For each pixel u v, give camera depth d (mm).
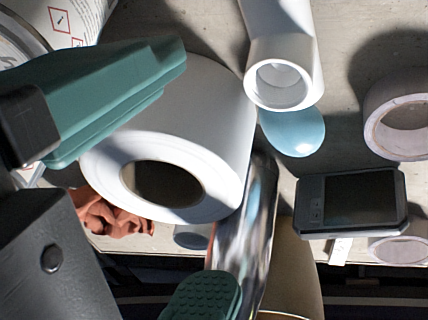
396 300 1485
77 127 86
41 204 65
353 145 488
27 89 73
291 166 531
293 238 591
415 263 636
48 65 98
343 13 355
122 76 102
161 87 121
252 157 494
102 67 95
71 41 281
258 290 418
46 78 83
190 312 169
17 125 70
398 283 2623
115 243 765
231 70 416
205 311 169
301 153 418
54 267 66
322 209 499
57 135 79
